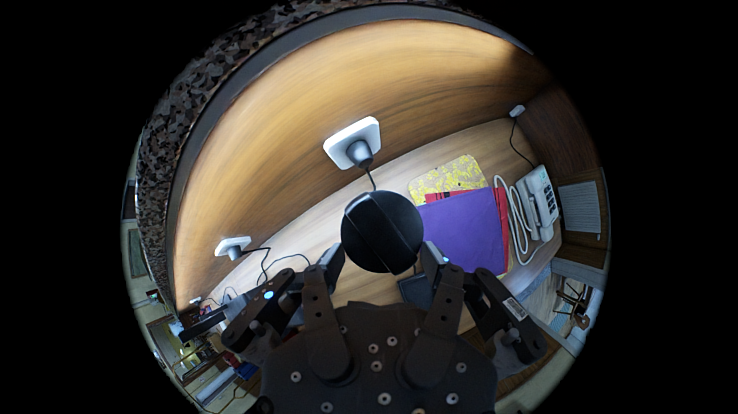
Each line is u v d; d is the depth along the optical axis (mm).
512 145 230
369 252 112
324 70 59
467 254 279
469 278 63
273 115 78
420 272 307
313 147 148
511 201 245
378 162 283
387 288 323
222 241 198
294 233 353
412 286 299
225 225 168
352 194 320
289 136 111
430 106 147
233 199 136
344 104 104
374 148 201
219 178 92
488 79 80
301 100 79
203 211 106
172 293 103
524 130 202
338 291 344
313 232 343
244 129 71
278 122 87
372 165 285
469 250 277
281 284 64
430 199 287
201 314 561
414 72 81
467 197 270
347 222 112
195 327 184
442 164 280
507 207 255
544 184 189
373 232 85
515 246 251
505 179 250
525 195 217
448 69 75
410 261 84
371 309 50
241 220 192
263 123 79
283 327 57
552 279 732
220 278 409
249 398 606
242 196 145
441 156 279
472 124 241
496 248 263
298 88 66
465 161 266
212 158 68
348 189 321
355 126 140
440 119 190
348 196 322
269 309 51
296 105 81
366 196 85
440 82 98
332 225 333
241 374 806
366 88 93
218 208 126
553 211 186
